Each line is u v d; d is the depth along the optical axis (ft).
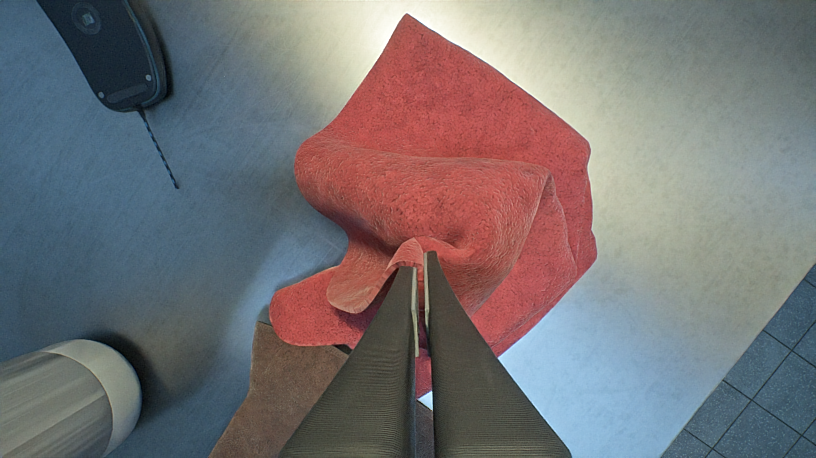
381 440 0.187
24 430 0.469
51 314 0.679
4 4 0.645
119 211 0.663
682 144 0.628
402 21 0.585
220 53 0.640
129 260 0.668
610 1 0.617
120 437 0.625
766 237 0.634
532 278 0.577
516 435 0.184
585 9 0.619
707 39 0.617
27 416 0.480
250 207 0.656
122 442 0.691
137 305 0.673
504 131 0.604
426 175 0.441
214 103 0.646
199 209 0.659
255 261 0.662
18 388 0.497
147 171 0.657
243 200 0.655
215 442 0.685
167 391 0.682
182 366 0.678
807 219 0.630
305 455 0.183
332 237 0.655
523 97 0.585
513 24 0.624
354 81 0.637
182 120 0.650
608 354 0.655
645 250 0.641
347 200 0.485
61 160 0.660
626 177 0.634
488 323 0.601
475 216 0.403
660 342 0.651
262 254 0.661
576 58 0.624
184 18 0.638
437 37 0.585
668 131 0.628
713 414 3.633
